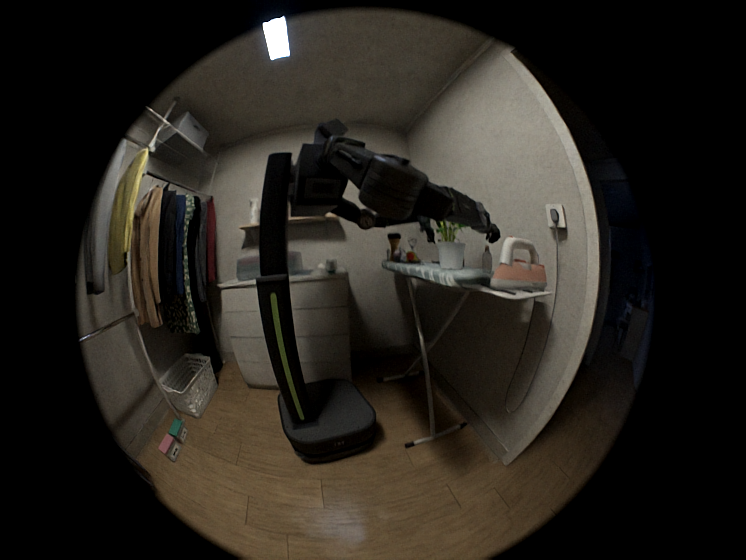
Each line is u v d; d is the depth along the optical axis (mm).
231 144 965
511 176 467
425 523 209
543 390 372
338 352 1172
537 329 473
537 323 476
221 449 479
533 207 414
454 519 183
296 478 484
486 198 683
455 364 1075
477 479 375
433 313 1379
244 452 543
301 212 611
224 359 1455
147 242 323
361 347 1691
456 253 621
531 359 485
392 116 1062
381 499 397
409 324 1729
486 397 733
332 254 1476
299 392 612
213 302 1340
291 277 1014
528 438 333
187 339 1087
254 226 1190
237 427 713
